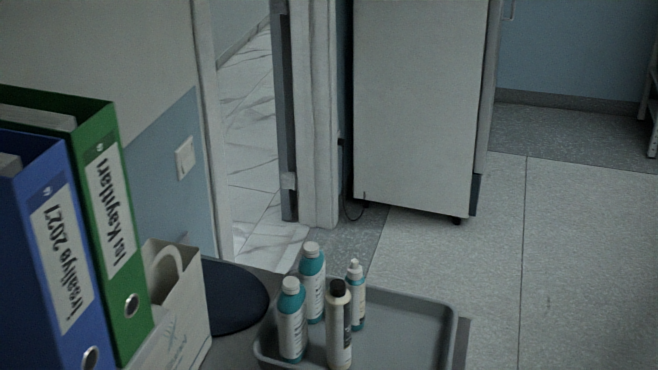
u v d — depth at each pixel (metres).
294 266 2.672
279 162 2.818
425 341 1.201
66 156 0.585
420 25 2.498
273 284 1.369
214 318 1.278
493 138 3.523
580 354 2.182
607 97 3.653
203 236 1.602
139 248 0.723
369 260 2.680
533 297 2.433
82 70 1.077
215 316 1.283
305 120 2.683
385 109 2.715
